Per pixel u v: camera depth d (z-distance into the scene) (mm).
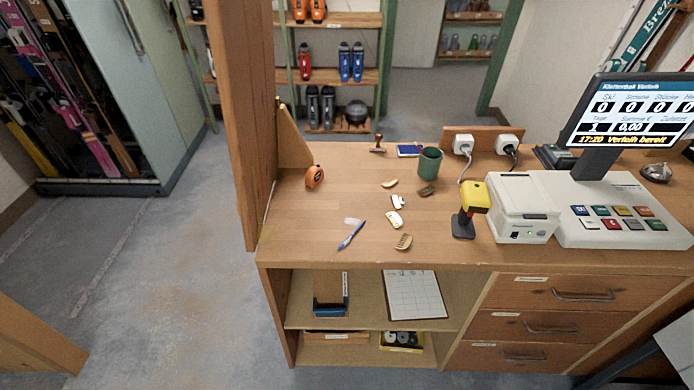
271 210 1034
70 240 2137
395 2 2608
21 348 1322
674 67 1511
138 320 1750
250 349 1641
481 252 920
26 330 1309
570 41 2205
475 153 1260
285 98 3192
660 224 919
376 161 1221
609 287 968
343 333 1481
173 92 2463
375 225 990
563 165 1125
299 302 1267
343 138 3011
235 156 678
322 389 1514
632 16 1713
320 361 1498
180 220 2266
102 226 2224
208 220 2267
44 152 2400
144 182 2366
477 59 4098
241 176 716
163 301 1828
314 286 1303
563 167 1131
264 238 950
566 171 1098
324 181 1136
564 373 1454
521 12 2654
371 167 1194
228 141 652
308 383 1532
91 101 1986
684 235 901
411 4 3688
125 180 2355
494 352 1315
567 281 950
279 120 1053
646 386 1397
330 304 1248
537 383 1541
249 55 677
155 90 2238
